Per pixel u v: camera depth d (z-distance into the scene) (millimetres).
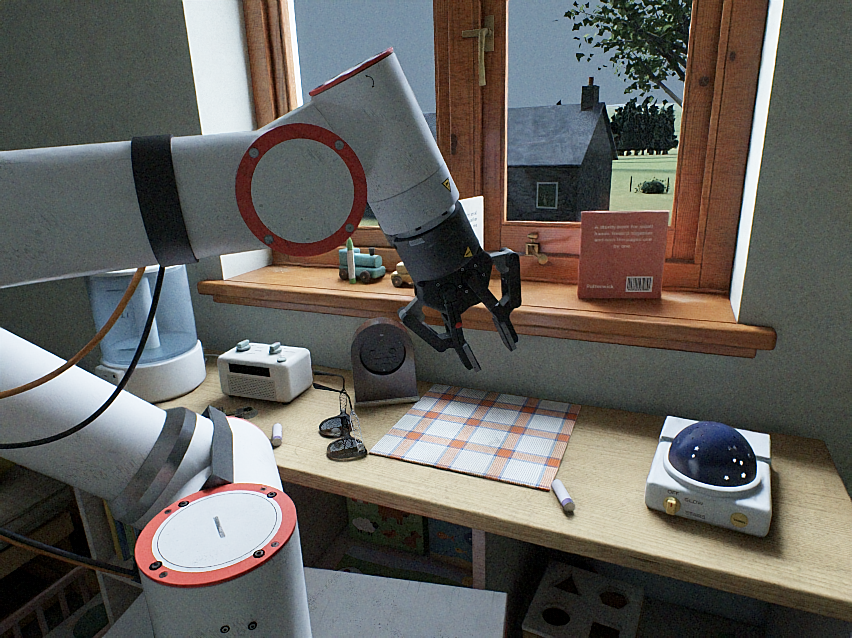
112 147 322
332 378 1096
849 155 731
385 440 856
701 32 910
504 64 1049
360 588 643
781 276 804
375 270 1150
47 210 299
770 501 632
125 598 1197
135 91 1179
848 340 794
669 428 781
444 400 979
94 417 417
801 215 772
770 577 572
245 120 1251
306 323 1179
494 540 764
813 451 791
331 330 1158
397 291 1087
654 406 934
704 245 986
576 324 909
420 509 721
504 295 589
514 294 572
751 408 873
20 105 1333
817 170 750
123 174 312
